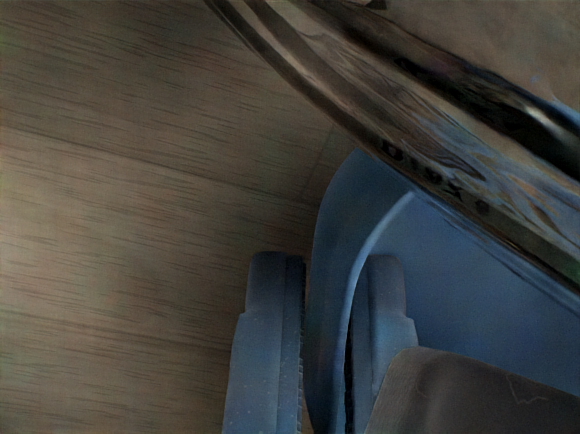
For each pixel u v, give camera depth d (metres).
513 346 0.267
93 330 0.236
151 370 0.246
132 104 0.212
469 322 0.260
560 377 0.270
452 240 0.246
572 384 0.269
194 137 0.220
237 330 0.197
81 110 0.210
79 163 0.215
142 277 0.233
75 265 0.227
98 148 0.215
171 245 0.231
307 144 0.228
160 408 0.252
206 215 0.230
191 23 0.208
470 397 0.087
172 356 0.246
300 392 0.192
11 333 0.230
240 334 0.196
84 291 0.230
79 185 0.218
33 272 0.224
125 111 0.213
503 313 0.262
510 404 0.087
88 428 0.249
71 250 0.224
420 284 0.250
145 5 0.203
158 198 0.224
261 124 0.223
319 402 0.213
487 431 0.087
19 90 0.204
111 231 0.225
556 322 0.267
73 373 0.240
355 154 0.212
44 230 0.220
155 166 0.221
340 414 0.249
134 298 0.235
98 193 0.220
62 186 0.217
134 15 0.204
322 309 0.211
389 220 0.188
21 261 0.222
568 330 0.269
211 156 0.223
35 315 0.230
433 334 0.258
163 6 0.204
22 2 0.196
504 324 0.263
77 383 0.242
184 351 0.246
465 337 0.262
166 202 0.225
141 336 0.240
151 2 0.203
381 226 0.188
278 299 0.205
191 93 0.215
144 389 0.248
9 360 0.233
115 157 0.217
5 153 0.210
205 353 0.248
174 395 0.251
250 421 0.177
